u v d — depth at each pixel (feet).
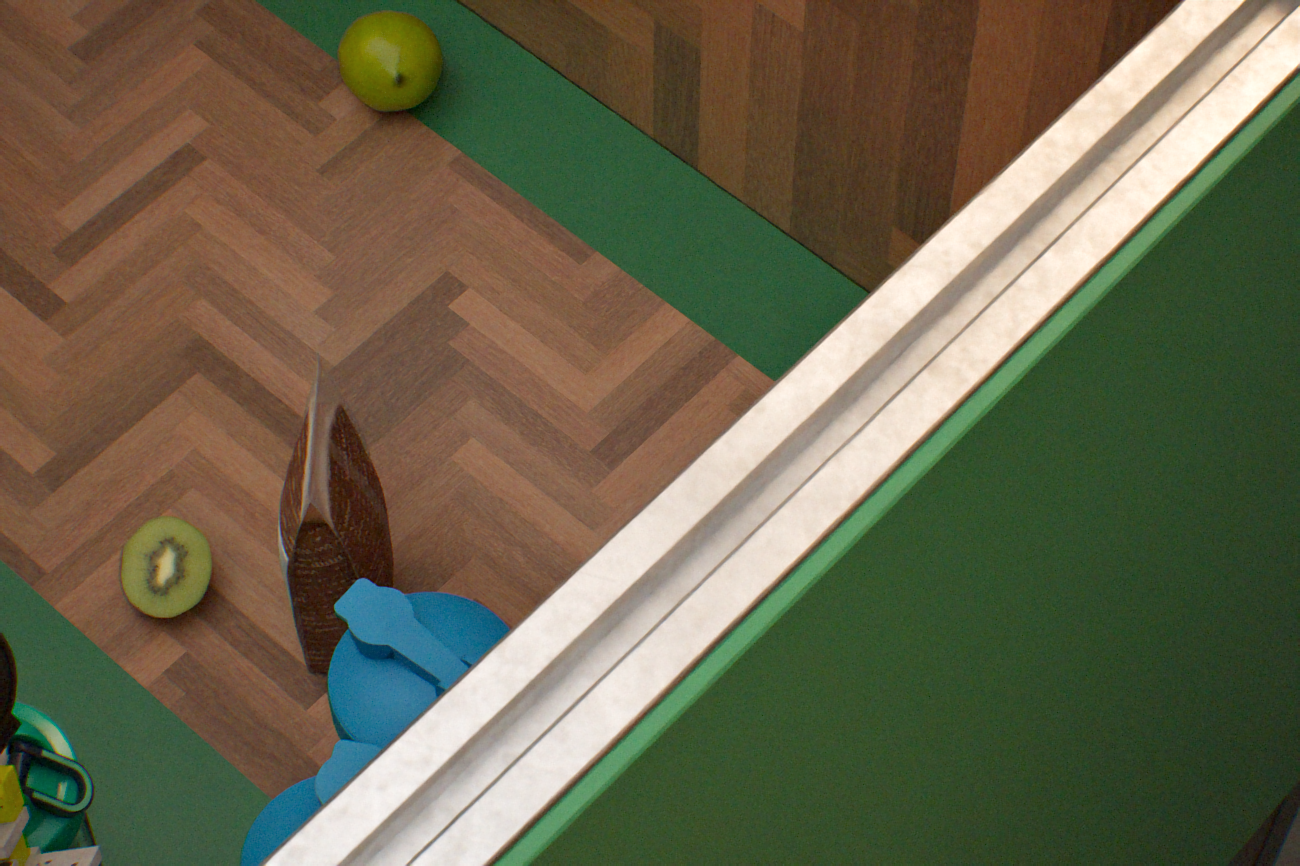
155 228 6.001
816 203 5.853
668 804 2.345
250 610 5.503
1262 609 3.950
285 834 4.551
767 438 2.371
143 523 5.424
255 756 5.333
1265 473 3.424
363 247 5.980
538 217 6.028
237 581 5.538
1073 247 2.482
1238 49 2.646
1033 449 2.567
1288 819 5.978
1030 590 2.862
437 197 6.054
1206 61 2.638
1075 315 2.442
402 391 5.784
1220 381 2.970
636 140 6.147
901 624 2.568
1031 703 3.168
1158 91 2.585
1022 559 2.766
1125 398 2.712
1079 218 2.501
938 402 2.392
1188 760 4.211
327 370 5.810
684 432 5.738
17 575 5.541
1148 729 3.812
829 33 5.415
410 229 6.007
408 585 5.538
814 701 2.498
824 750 2.617
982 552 2.638
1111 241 2.486
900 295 2.452
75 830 4.495
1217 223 2.604
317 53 6.267
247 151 6.116
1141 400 2.763
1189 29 2.620
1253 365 3.044
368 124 6.160
